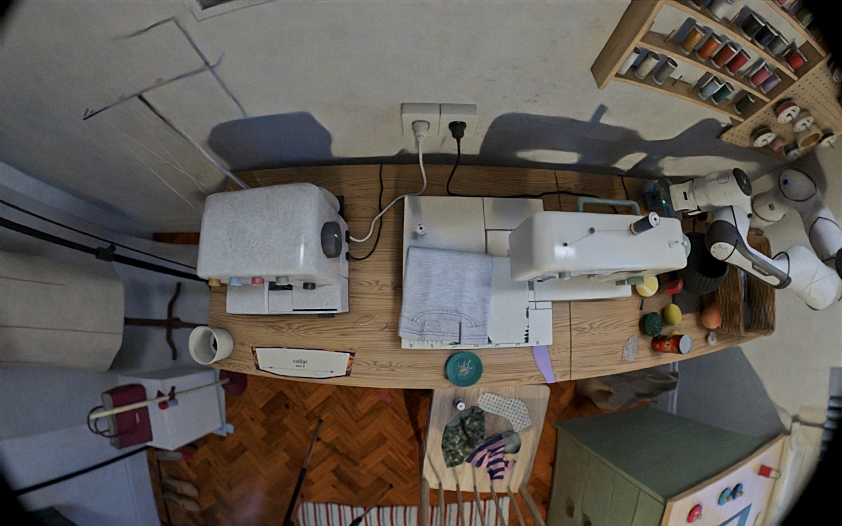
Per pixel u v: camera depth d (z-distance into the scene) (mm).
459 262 661
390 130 717
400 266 751
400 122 684
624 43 341
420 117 613
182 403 1075
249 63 467
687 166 732
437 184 802
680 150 657
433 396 940
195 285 1509
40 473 489
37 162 613
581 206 485
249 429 1313
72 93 397
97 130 558
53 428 654
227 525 1145
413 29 419
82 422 841
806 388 389
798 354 462
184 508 1156
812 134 336
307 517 1174
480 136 730
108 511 782
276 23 388
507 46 441
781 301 579
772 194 516
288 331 717
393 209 788
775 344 578
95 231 1104
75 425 791
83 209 1041
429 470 872
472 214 700
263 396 1360
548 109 598
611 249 449
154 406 953
